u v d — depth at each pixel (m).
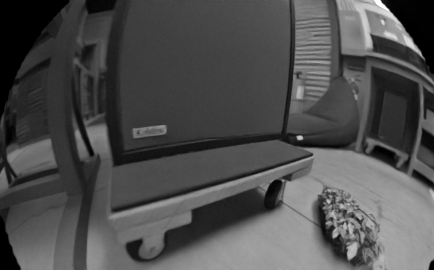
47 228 0.197
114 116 0.172
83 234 0.212
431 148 0.562
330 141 0.914
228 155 0.262
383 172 0.654
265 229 0.312
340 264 0.212
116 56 0.140
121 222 0.129
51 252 0.152
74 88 0.264
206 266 0.227
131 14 0.119
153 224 0.152
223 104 0.264
